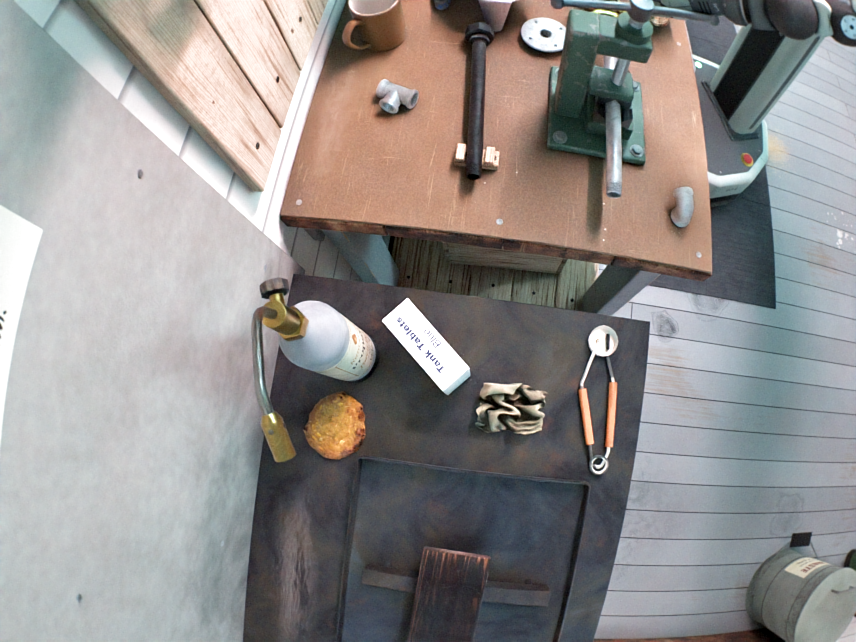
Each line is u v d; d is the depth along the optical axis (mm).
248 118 538
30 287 277
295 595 687
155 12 326
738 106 1191
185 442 518
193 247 494
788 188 1487
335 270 1023
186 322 501
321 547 698
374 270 1091
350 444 710
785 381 1377
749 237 1473
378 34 698
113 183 351
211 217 519
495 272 1337
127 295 396
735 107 1211
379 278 1147
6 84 208
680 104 673
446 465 700
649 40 482
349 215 697
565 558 652
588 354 704
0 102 209
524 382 708
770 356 1400
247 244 614
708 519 1338
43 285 291
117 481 396
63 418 323
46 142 264
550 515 667
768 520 1300
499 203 675
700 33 1637
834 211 1445
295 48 611
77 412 340
